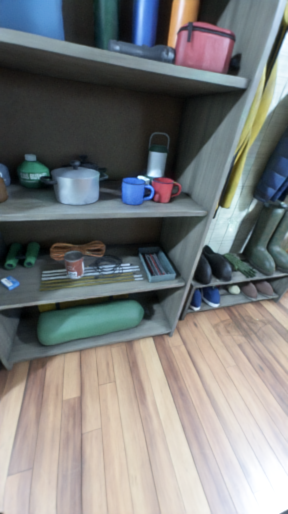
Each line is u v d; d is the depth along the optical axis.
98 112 0.743
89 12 0.601
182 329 1.196
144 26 0.551
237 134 0.552
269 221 1.182
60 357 0.990
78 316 0.943
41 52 0.394
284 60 0.832
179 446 0.763
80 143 0.787
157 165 0.790
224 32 0.460
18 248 0.922
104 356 1.016
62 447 0.731
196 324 1.236
